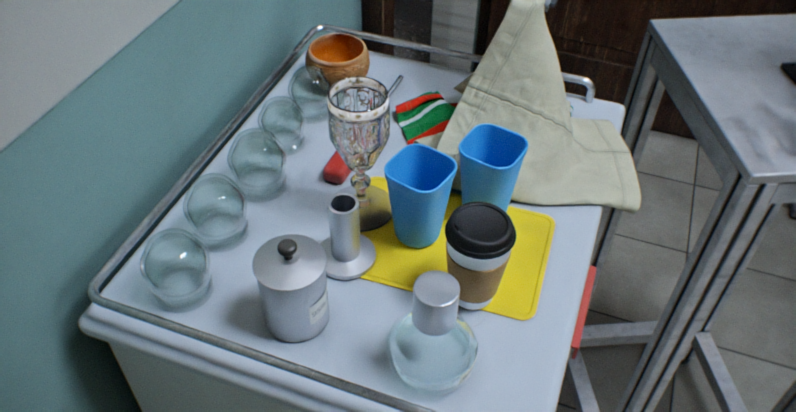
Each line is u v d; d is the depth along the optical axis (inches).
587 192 32.25
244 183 33.07
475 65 99.19
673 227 80.60
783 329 70.66
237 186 32.93
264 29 38.47
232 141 35.26
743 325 70.99
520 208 31.82
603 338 63.59
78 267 28.78
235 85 37.06
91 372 31.55
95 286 27.02
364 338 26.95
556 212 31.78
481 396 25.21
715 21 41.70
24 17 23.00
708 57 38.98
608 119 36.60
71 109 26.04
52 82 24.90
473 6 91.20
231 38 35.45
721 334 70.21
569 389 65.80
